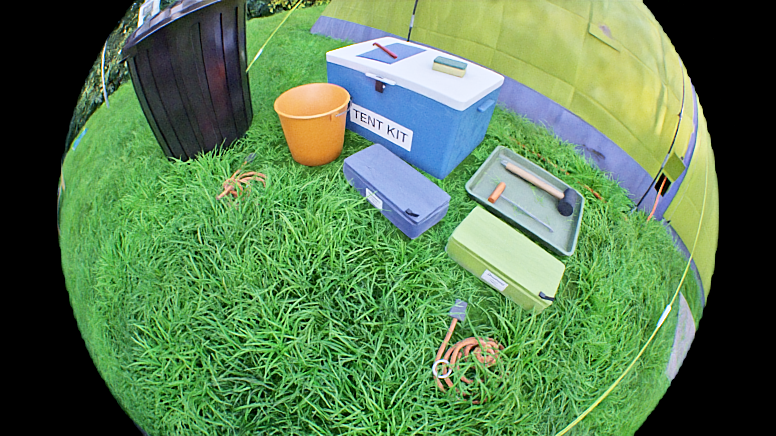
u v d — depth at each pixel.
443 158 0.741
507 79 1.068
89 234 0.494
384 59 0.734
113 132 0.910
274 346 0.420
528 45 0.915
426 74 0.685
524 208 0.757
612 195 0.819
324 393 0.423
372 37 1.485
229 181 0.685
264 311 0.466
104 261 0.449
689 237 0.588
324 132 0.710
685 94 0.380
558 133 1.017
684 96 0.395
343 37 1.671
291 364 0.418
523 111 1.092
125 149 0.824
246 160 0.759
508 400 0.382
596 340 0.462
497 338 0.511
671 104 0.502
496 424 0.375
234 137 0.803
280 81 1.133
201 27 0.446
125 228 0.545
